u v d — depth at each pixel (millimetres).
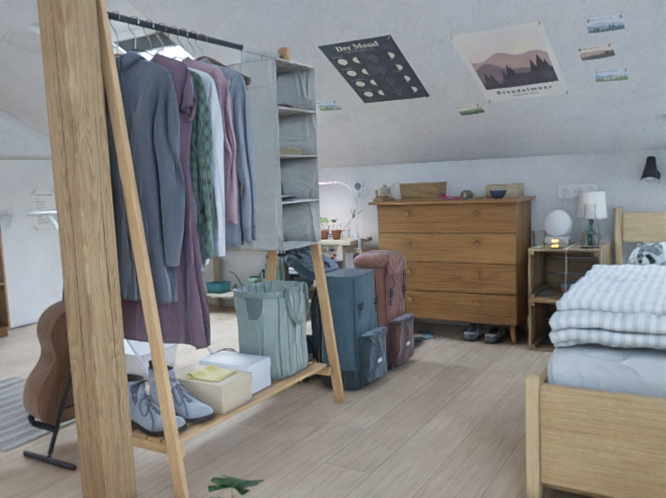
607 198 3701
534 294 3553
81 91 1870
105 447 1967
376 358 3063
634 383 1812
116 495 2007
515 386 3001
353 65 3270
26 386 2397
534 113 3410
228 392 2329
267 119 2537
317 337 3167
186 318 2167
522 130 3609
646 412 1764
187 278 2123
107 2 3141
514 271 3643
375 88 3452
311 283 3482
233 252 5206
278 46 3235
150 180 1988
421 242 3919
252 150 2269
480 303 3768
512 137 3708
